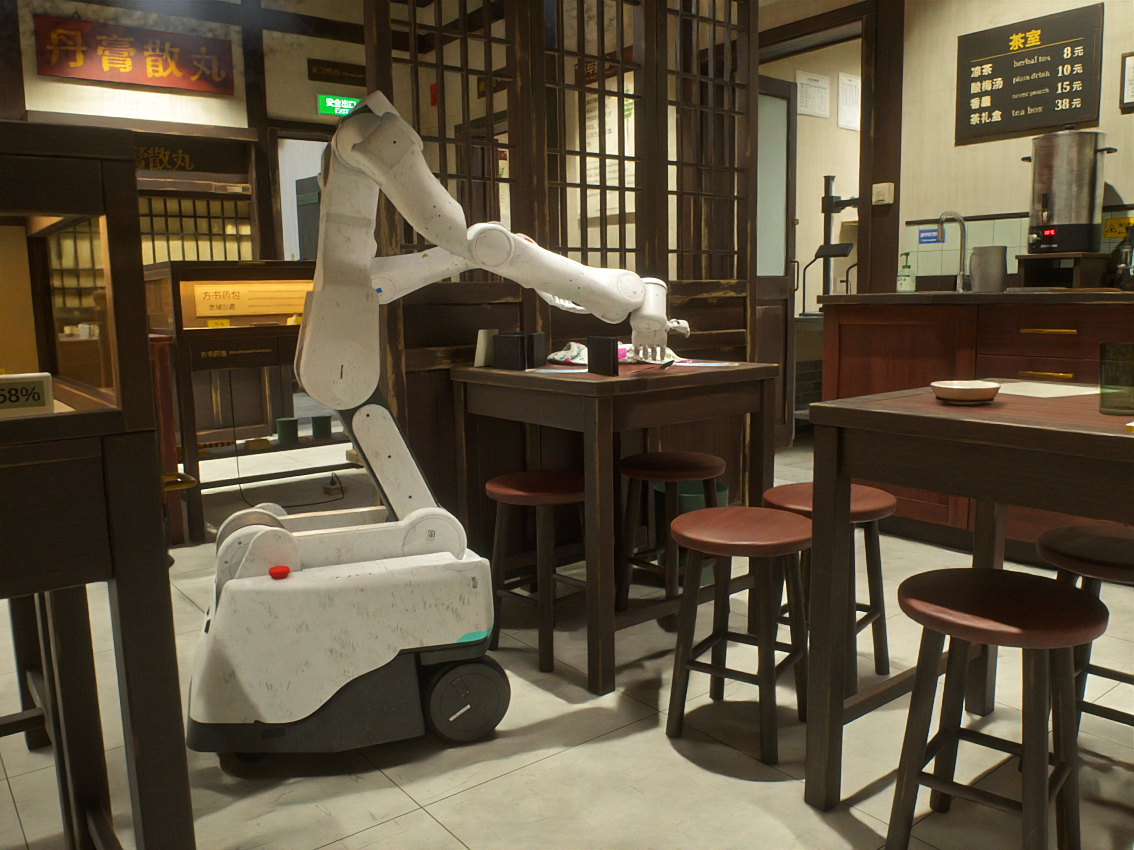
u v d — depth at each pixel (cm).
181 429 342.4
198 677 178.5
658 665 224.7
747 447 336.0
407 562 186.4
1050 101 324.1
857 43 568.3
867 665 221.5
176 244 575.0
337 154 175.0
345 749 172.9
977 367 299.7
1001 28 335.1
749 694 207.2
